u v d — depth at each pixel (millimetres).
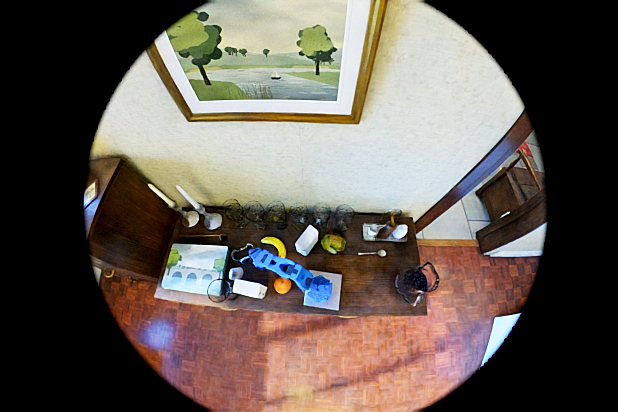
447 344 1401
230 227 1001
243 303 838
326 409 1211
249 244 952
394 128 571
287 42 368
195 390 1224
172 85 445
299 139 628
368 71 407
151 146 665
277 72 429
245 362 1352
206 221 1000
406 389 1262
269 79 445
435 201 933
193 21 315
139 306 1491
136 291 1548
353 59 395
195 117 542
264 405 1215
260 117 541
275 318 1504
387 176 779
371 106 511
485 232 1696
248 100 499
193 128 595
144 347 1334
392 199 935
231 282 878
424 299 849
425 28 334
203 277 856
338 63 405
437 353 1374
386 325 1483
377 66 417
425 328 1465
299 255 940
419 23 327
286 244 964
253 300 845
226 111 532
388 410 1192
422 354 1377
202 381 1266
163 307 1505
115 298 1497
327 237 899
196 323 1464
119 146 658
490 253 1700
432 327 1467
